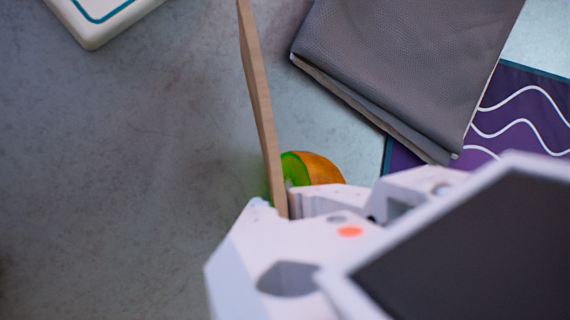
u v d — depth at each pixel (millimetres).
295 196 148
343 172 291
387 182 102
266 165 202
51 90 216
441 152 309
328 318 55
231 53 252
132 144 234
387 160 303
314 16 254
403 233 50
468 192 52
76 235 226
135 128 234
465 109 318
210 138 251
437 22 301
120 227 235
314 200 140
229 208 259
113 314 237
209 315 260
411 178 102
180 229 248
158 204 242
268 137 141
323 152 283
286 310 58
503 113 347
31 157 214
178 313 252
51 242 221
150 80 235
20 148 212
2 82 207
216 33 247
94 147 226
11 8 206
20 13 208
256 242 82
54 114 217
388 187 102
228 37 250
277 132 268
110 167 230
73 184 223
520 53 351
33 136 214
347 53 270
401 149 307
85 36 192
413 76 295
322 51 256
